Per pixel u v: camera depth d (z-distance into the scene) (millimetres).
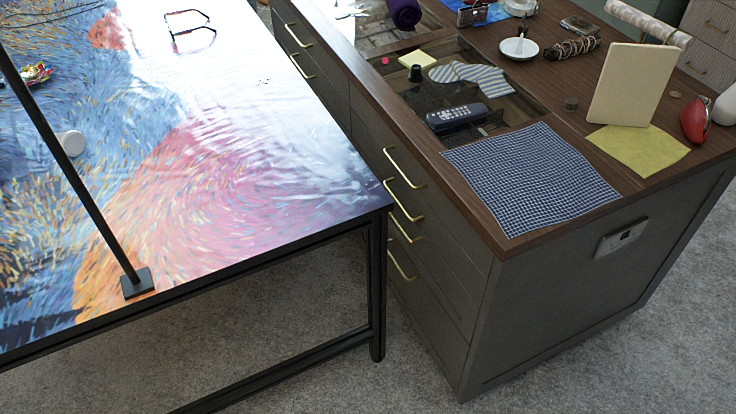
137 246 1150
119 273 1102
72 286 1082
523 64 1440
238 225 1184
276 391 1764
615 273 1461
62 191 1268
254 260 1136
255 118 1441
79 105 1499
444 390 1755
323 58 1663
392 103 1334
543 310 1394
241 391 1538
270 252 1142
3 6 1922
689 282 2018
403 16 1528
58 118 1461
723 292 1984
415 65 1388
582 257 1264
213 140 1382
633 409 1697
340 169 1299
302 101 1488
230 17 1820
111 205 1233
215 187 1266
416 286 1629
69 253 1140
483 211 1084
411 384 1771
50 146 789
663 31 1270
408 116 1297
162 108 1480
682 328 1887
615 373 1780
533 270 1180
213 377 1801
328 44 1530
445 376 1662
